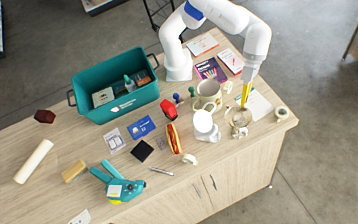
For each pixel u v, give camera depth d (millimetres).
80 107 1126
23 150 1224
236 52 1284
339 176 1783
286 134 1137
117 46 2957
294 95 2181
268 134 1027
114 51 2922
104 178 1026
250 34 806
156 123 1157
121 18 3220
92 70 1235
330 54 2327
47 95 2761
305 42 2454
